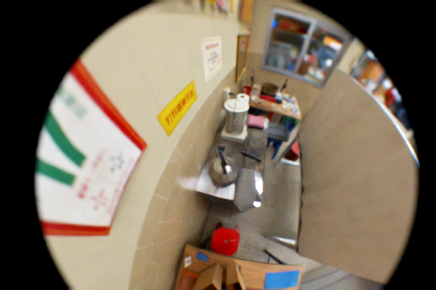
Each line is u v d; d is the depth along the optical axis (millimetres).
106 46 56
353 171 340
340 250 296
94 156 113
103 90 97
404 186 107
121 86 125
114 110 133
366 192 254
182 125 398
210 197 854
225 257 663
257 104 1282
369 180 246
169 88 254
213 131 817
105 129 120
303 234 597
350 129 353
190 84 338
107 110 119
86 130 88
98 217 130
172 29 138
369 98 214
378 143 206
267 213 1478
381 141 192
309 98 1675
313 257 442
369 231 202
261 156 806
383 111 162
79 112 68
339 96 402
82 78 54
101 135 116
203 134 641
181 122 384
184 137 441
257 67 1483
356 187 308
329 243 373
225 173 616
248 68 1544
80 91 57
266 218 1452
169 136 342
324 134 583
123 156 174
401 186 117
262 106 1259
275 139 1405
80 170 92
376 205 198
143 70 150
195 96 407
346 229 309
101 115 104
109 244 164
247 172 728
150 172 295
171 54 191
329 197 471
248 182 704
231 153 841
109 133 130
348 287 498
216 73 513
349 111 350
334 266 291
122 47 80
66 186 72
